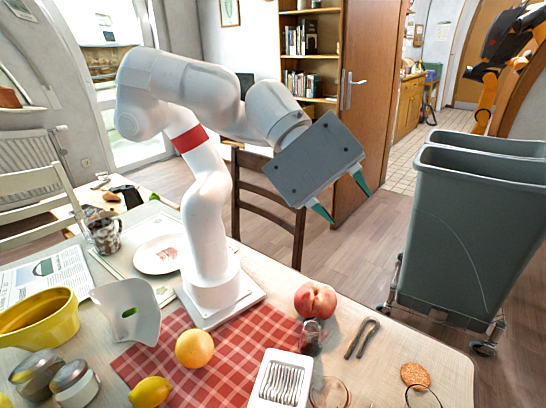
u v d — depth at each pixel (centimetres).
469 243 109.1
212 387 52.2
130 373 54.6
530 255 100.6
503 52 241.6
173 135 62.4
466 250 111.1
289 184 43.5
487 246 105.8
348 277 177.4
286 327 63.7
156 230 97.6
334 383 52.3
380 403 48.7
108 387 52.8
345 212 226.4
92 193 196.1
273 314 66.8
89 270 81.0
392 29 202.7
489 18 493.7
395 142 387.9
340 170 43.6
